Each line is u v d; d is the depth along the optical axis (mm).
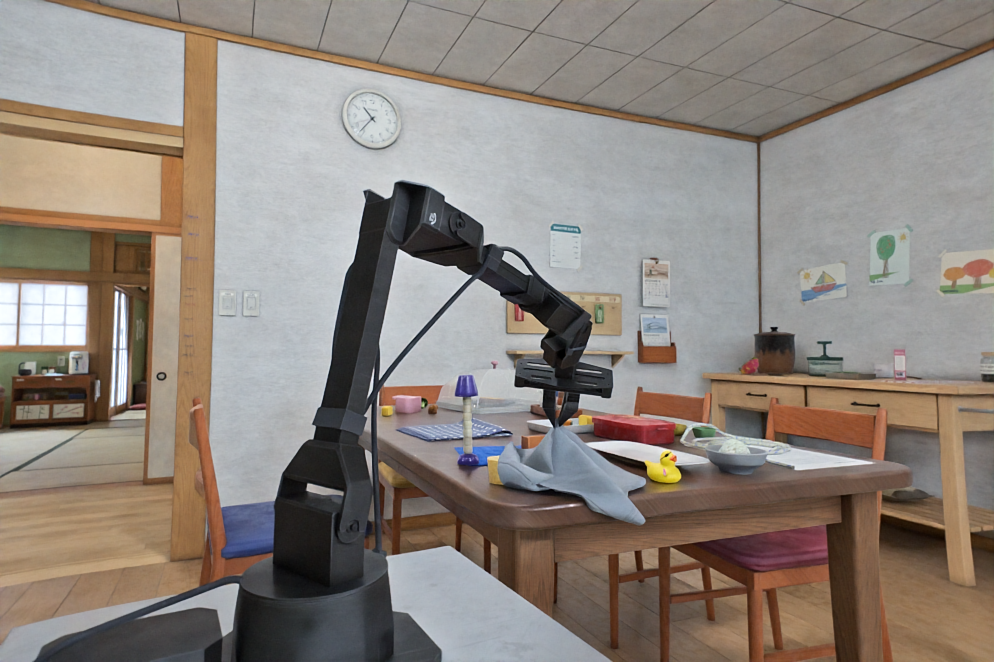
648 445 1268
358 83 3234
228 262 2941
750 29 2923
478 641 572
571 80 3442
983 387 2651
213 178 2922
